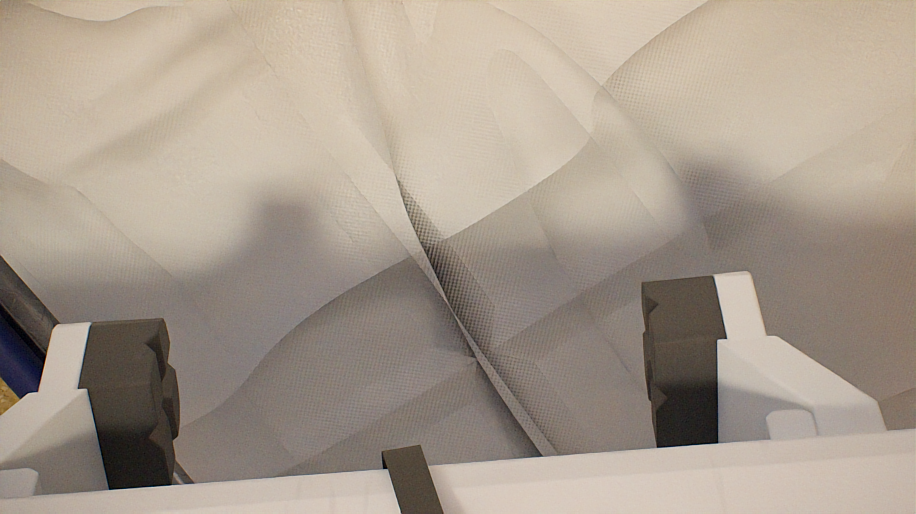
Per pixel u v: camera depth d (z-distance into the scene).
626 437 0.453
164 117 0.414
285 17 0.407
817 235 0.432
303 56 0.410
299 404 0.444
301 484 0.240
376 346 0.440
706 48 0.413
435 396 0.446
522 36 0.410
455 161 0.422
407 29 0.408
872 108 0.420
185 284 0.430
